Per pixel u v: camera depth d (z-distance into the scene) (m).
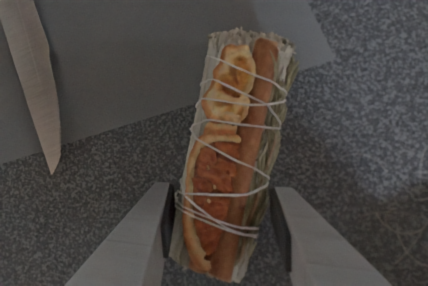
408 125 0.154
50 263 0.183
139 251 0.110
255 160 0.134
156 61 0.191
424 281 0.142
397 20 0.164
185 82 0.184
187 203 0.137
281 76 0.145
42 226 0.188
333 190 0.157
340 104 0.163
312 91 0.168
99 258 0.108
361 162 0.156
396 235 0.147
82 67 0.202
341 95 0.164
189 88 0.183
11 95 0.210
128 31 0.199
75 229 0.183
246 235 0.131
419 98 0.155
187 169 0.141
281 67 0.147
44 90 0.198
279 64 0.143
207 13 0.189
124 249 0.111
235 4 0.186
